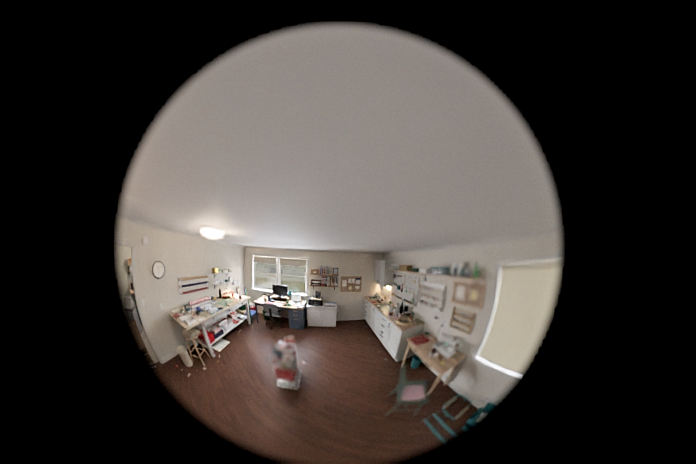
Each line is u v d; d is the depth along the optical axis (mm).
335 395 947
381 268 3509
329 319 3252
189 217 512
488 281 750
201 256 1647
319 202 517
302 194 442
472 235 765
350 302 3844
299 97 93
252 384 783
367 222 780
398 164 248
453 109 56
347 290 3863
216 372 603
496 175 119
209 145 118
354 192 421
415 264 2406
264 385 863
